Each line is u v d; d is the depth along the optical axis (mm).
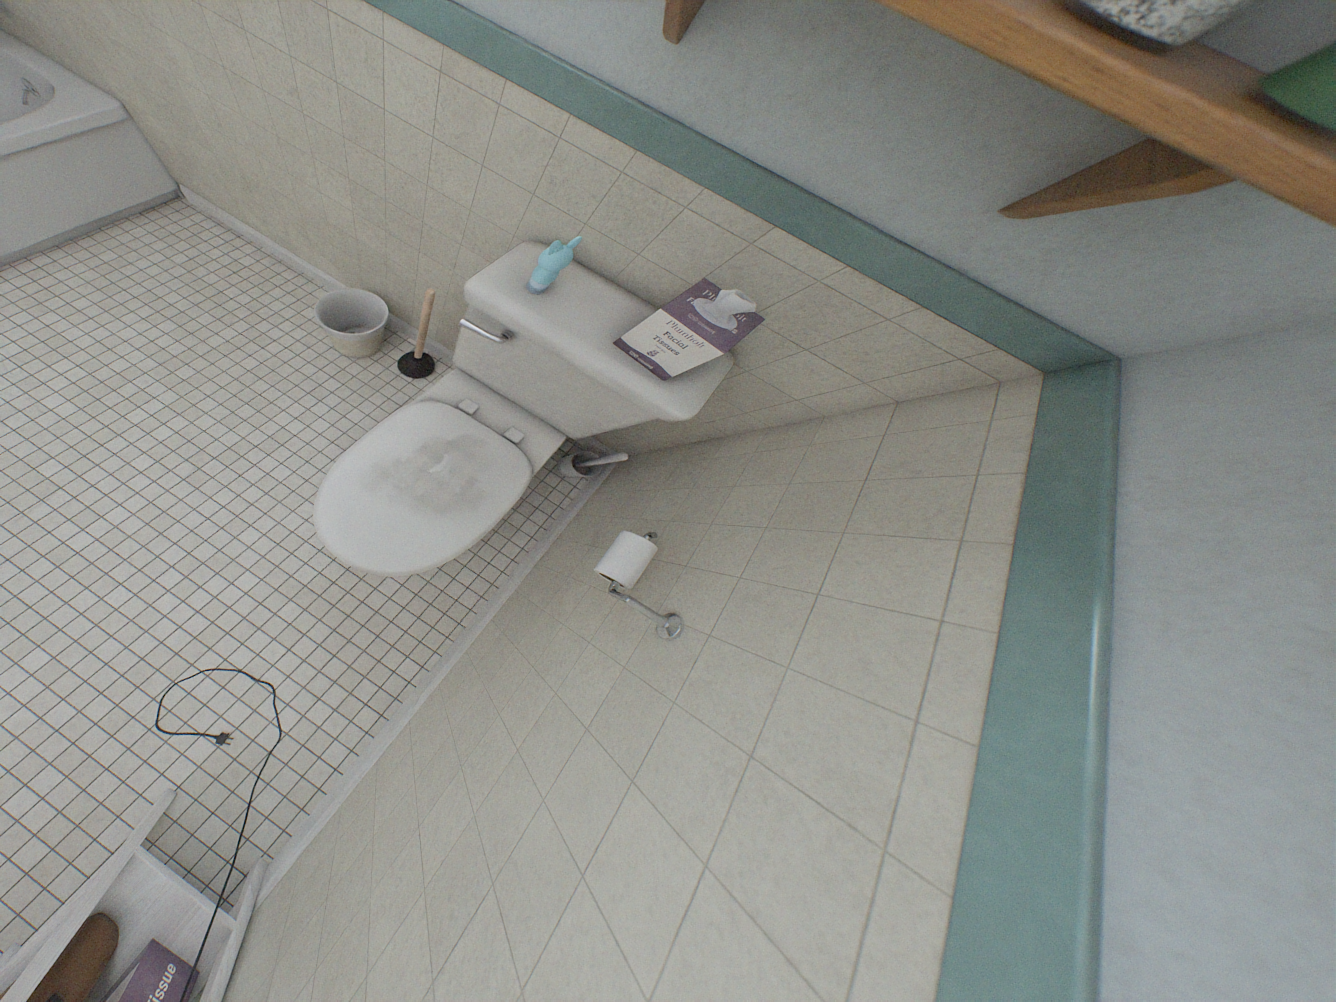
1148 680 254
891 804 286
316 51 647
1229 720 225
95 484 1091
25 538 1013
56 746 872
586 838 422
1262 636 238
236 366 1297
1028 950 209
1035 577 325
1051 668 280
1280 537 261
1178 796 218
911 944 237
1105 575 299
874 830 282
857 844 283
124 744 892
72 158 1183
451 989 400
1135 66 210
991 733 276
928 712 310
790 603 466
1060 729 257
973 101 336
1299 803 196
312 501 1169
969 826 253
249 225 1411
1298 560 249
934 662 331
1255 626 242
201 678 961
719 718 421
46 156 1137
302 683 991
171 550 1058
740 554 584
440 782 666
